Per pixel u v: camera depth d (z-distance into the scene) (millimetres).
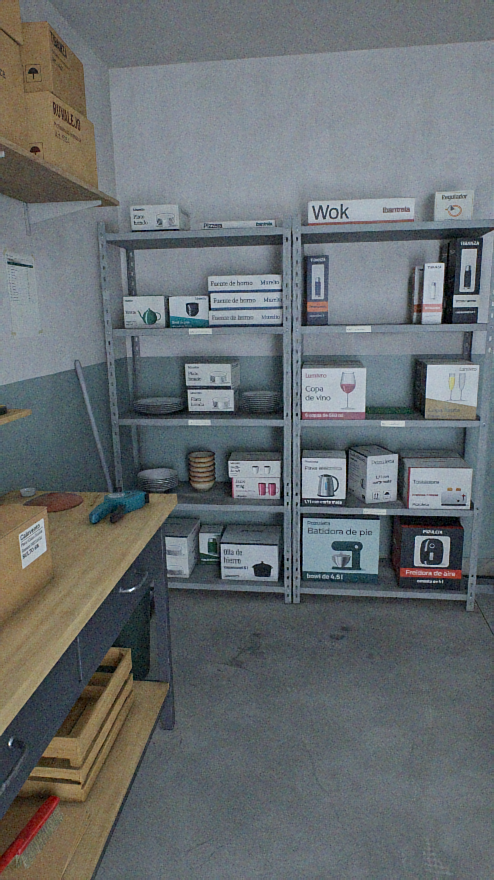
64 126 1810
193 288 3121
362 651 2556
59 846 1407
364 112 2827
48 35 1697
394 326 2619
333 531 2960
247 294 2747
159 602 1976
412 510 2801
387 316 3029
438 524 2898
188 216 2906
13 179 1748
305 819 1713
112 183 3000
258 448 3277
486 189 2837
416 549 2885
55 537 1584
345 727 2090
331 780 1854
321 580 3029
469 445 3126
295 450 2802
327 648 2583
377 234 2653
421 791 1805
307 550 3001
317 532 2972
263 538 3100
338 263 3000
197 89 2897
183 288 3128
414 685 2317
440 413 2710
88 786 1566
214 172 2975
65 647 1106
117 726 1787
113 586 1360
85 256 2670
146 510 1790
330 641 2638
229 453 3305
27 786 1554
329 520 2949
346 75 2801
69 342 2511
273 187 2956
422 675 2380
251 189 2971
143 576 1601
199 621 2830
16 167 1610
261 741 2029
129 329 2774
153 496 1928
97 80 2788
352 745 2002
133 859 1597
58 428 2415
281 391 3188
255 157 2935
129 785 1629
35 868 1352
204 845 1635
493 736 2033
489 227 2493
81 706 1913
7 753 980
